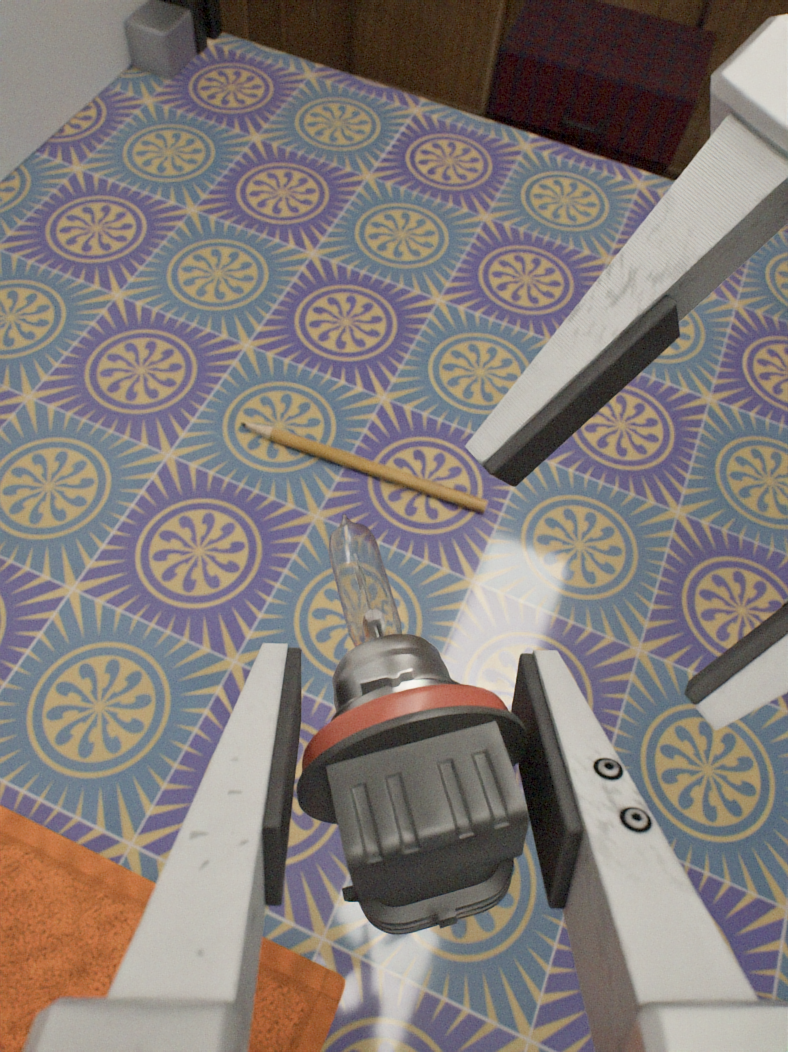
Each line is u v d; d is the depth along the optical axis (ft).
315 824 1.188
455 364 1.663
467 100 5.706
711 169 0.328
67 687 1.262
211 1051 0.209
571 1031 1.081
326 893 1.143
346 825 0.310
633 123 4.240
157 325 1.653
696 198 0.329
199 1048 0.209
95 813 1.172
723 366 1.720
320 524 1.446
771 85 0.314
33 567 1.360
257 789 0.299
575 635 1.375
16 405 1.525
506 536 1.464
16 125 1.809
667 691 1.337
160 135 1.961
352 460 1.491
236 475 1.484
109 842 1.154
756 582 1.456
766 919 1.171
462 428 1.580
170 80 2.076
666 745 1.290
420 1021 1.073
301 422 1.557
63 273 1.705
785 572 1.472
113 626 1.318
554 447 0.385
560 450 1.572
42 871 1.117
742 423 1.643
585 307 0.343
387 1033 1.063
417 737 0.326
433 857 0.317
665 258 0.332
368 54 5.684
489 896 0.372
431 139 2.037
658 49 4.289
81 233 1.770
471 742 0.328
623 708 1.316
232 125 2.002
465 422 1.588
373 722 0.323
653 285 0.333
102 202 1.825
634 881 0.271
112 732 1.232
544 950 1.128
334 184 1.919
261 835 0.289
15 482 1.440
